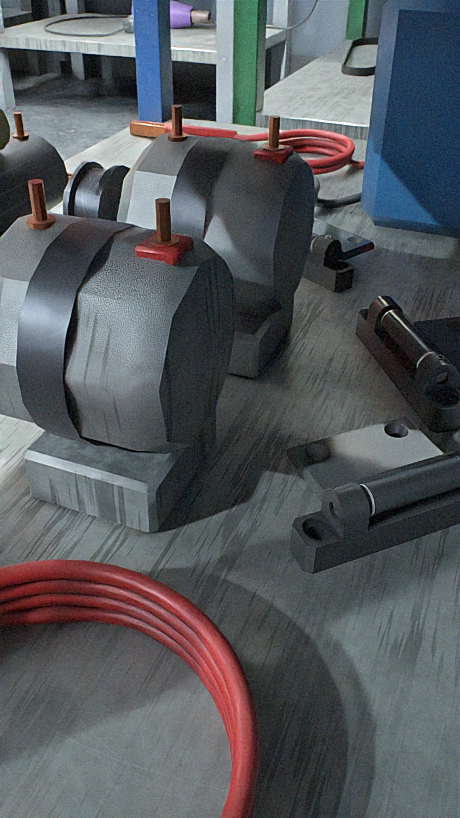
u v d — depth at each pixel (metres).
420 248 0.782
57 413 0.378
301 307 0.666
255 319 0.565
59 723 0.332
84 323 0.357
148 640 0.370
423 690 0.348
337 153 1.030
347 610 0.387
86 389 0.362
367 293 0.692
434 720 0.336
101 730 0.329
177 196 0.498
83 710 0.337
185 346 0.371
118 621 0.372
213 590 0.397
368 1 1.869
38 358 0.363
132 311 0.348
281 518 0.444
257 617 0.383
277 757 0.320
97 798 0.304
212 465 0.483
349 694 0.346
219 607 0.388
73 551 0.419
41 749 0.321
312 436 0.510
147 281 0.356
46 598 0.368
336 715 0.337
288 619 0.382
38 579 0.358
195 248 0.380
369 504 0.404
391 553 0.421
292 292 0.569
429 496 0.417
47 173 0.692
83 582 0.363
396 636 0.374
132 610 0.363
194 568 0.410
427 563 0.415
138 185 0.511
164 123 1.182
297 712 0.338
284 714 0.337
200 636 0.330
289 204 0.501
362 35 1.889
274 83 2.147
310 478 0.446
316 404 0.542
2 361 0.372
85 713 0.336
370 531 0.407
